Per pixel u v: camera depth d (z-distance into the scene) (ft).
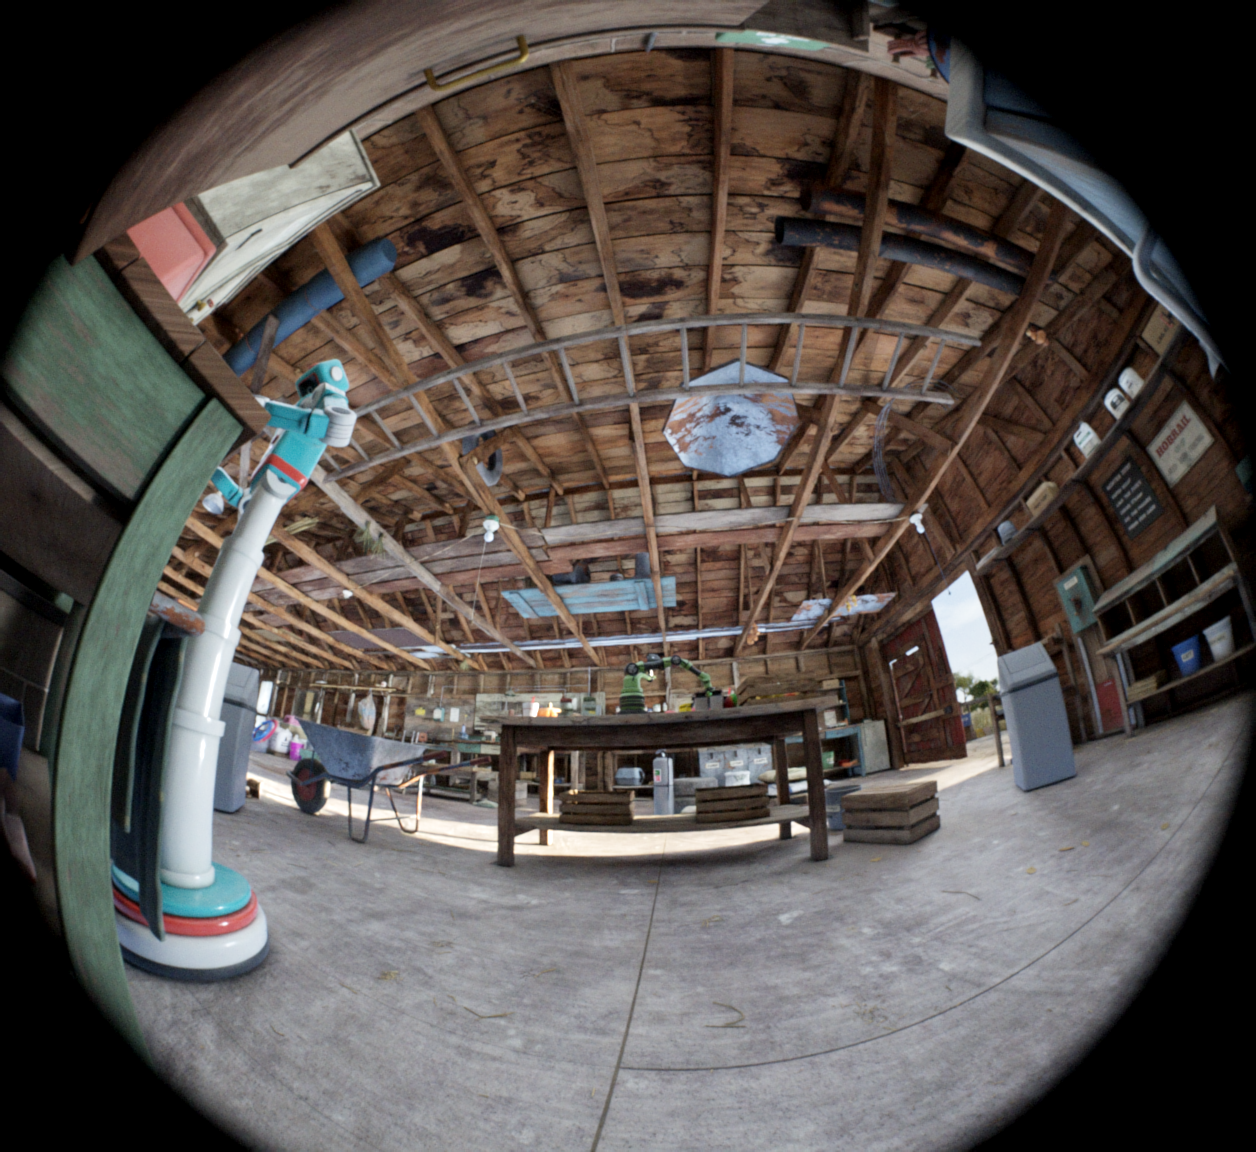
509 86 1.708
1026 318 2.833
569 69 1.357
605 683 21.804
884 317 5.877
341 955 1.517
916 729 13.752
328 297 3.836
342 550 16.544
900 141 1.715
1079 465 4.408
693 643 20.927
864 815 4.687
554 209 4.028
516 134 2.522
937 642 12.454
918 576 13.486
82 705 0.304
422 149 2.392
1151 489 2.231
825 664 19.856
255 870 2.255
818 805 4.585
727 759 16.523
